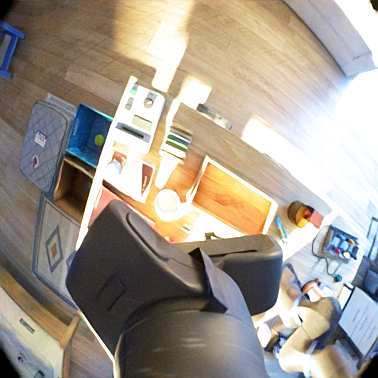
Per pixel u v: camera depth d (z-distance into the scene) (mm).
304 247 831
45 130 1219
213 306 91
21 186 1454
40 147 1231
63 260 1546
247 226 792
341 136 1535
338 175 1576
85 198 1495
